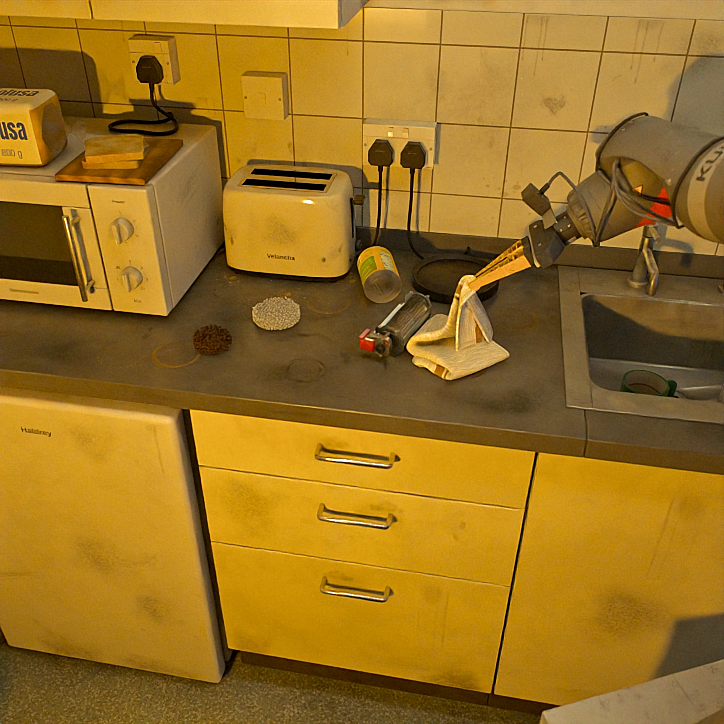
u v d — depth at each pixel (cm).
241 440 133.7
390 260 151.2
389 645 159.8
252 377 130.1
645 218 115.3
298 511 141.4
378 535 141.0
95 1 120.3
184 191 145.0
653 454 116.1
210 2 117.1
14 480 147.9
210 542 158.4
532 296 153.0
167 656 173.9
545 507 129.2
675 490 121.9
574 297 152.0
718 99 140.3
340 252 153.7
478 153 154.4
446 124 152.3
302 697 178.8
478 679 160.8
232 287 155.9
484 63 144.4
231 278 158.9
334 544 144.8
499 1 138.6
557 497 127.4
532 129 149.7
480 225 163.3
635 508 125.6
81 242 137.7
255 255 155.8
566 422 120.3
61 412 134.6
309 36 147.6
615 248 159.9
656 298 151.9
